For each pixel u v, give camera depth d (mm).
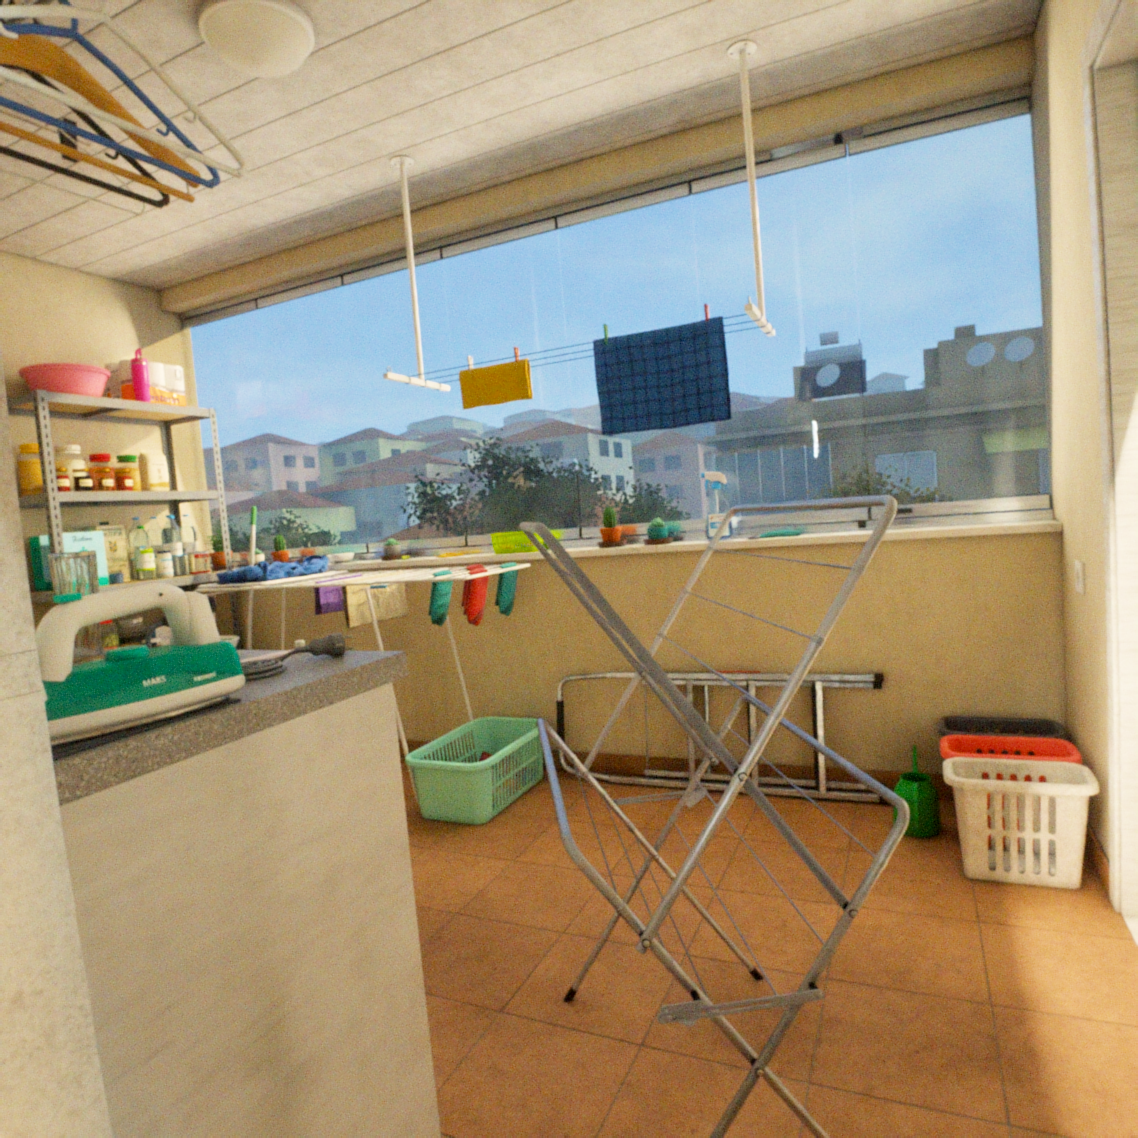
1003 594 2463
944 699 2570
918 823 2237
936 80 2392
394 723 1150
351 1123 1018
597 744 1630
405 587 3486
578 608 3124
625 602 3033
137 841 759
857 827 2414
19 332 3329
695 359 2325
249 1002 875
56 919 561
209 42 1941
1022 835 1953
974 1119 1242
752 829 2469
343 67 2198
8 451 546
